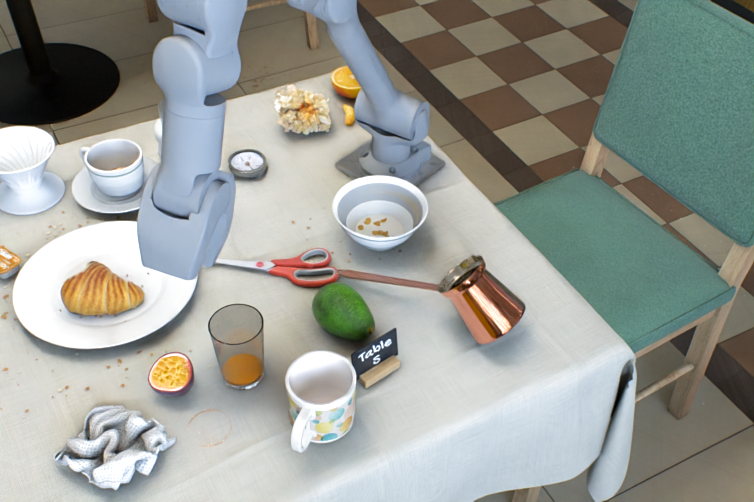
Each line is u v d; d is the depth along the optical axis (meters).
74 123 2.775
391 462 1.065
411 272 1.289
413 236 1.344
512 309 1.140
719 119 1.564
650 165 1.720
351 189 1.330
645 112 1.691
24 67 2.952
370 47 1.186
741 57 1.491
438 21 3.282
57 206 1.374
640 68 1.674
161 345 1.180
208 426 1.089
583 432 1.251
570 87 2.986
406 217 1.335
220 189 0.960
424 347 1.187
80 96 2.855
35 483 1.031
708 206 1.635
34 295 1.219
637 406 2.045
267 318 1.218
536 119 2.851
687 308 1.622
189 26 0.894
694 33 1.556
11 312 1.217
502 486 1.271
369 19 3.280
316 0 1.031
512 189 2.596
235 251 1.312
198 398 1.119
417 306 1.240
